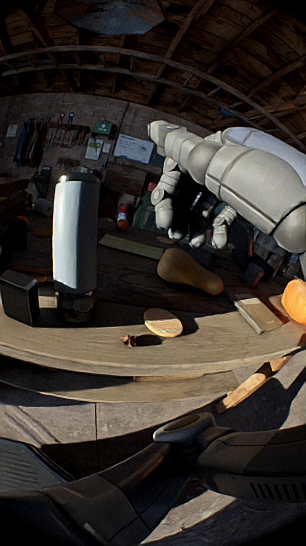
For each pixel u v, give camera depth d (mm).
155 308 408
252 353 358
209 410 873
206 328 404
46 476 231
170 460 118
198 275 512
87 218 274
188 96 1945
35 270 370
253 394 1012
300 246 50
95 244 304
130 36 896
